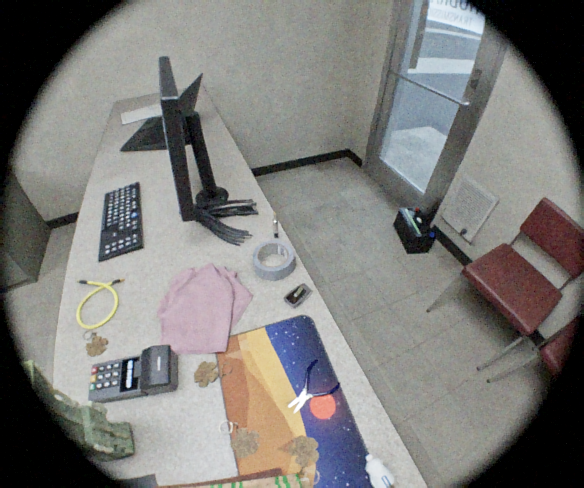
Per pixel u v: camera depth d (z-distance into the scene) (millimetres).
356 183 2624
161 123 1356
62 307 617
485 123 1431
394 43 1852
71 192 2030
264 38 1840
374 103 2305
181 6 1488
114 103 1705
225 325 588
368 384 515
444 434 1170
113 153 1174
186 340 573
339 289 1768
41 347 1415
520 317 1091
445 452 1111
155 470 400
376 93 2236
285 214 2293
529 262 1410
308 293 649
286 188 2557
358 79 2369
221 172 1042
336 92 2385
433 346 1493
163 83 520
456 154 1684
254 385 510
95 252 749
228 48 1799
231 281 663
